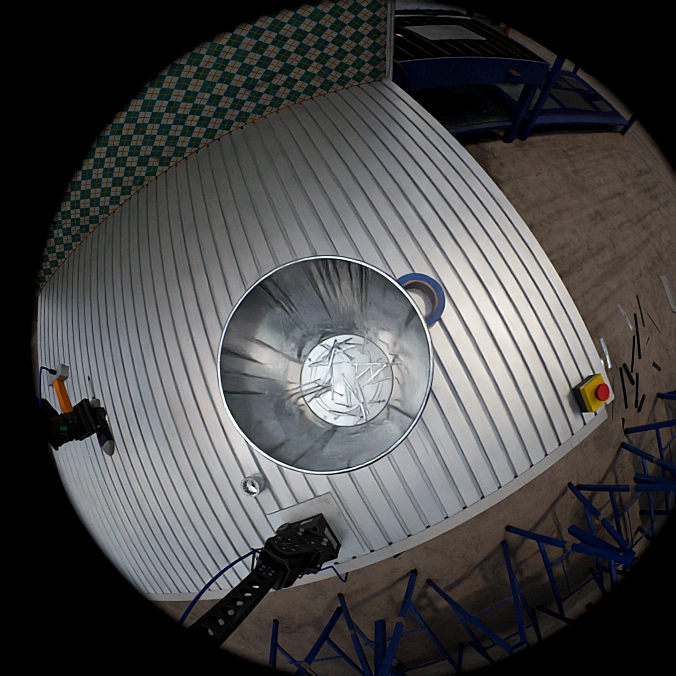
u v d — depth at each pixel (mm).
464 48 939
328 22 515
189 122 652
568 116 1588
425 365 339
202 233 705
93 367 634
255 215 710
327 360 620
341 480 589
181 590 507
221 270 684
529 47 2223
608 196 1651
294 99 787
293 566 384
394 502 579
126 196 737
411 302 332
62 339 656
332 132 769
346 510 583
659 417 1328
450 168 737
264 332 421
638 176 1734
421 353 358
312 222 702
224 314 659
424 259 680
